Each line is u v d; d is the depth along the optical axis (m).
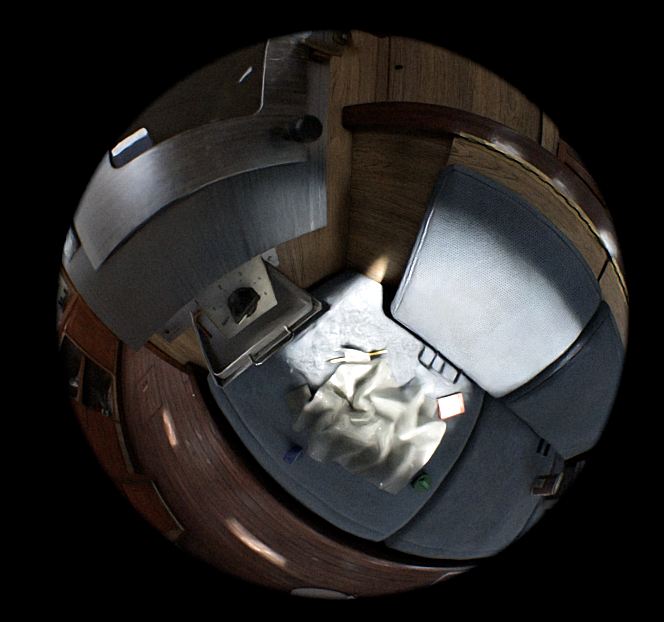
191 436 0.453
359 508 0.155
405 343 0.383
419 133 0.175
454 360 0.277
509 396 0.209
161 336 0.199
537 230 0.085
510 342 0.174
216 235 0.085
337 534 0.114
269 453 0.224
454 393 0.300
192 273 0.084
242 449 0.233
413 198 0.306
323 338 0.388
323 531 0.112
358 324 0.412
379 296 0.479
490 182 0.108
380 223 0.417
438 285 0.238
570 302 0.068
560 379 0.092
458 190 0.144
